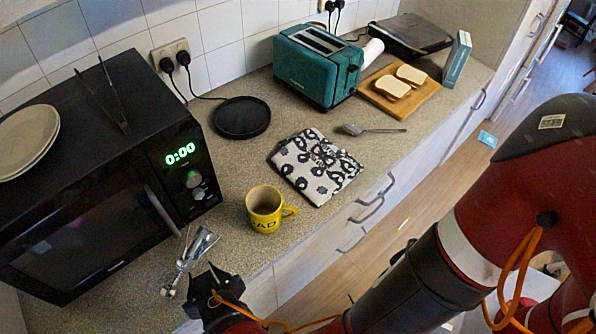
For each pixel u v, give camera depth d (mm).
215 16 836
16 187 408
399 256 322
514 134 209
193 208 657
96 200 443
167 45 775
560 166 155
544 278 669
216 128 883
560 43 3603
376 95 1001
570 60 3423
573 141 151
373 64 1162
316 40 896
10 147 442
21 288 406
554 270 1417
